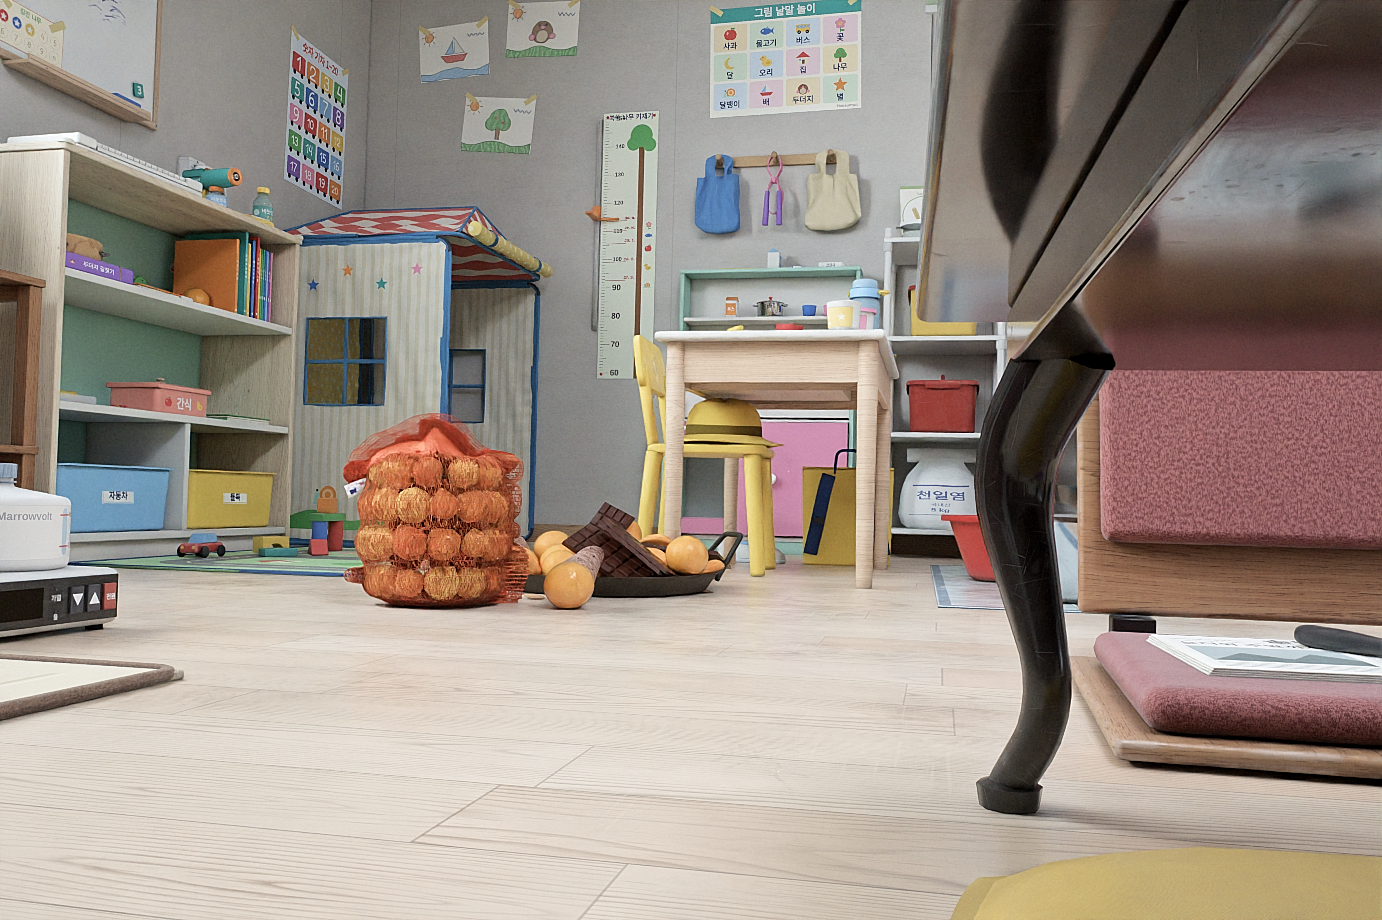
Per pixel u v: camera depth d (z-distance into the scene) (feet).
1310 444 3.471
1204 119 0.724
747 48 12.645
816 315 12.295
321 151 12.632
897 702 3.045
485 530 5.319
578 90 13.065
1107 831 1.872
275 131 11.767
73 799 1.917
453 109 13.396
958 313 2.093
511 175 13.206
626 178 12.886
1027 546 1.945
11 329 7.647
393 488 5.163
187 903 1.450
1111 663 3.004
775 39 12.580
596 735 2.535
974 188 1.266
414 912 1.439
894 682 3.386
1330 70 0.623
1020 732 1.934
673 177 12.782
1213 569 3.529
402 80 13.553
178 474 8.938
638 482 12.739
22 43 8.462
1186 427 3.572
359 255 10.913
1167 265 1.130
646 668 3.549
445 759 2.272
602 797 2.012
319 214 12.625
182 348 10.287
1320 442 3.466
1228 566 3.521
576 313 12.971
